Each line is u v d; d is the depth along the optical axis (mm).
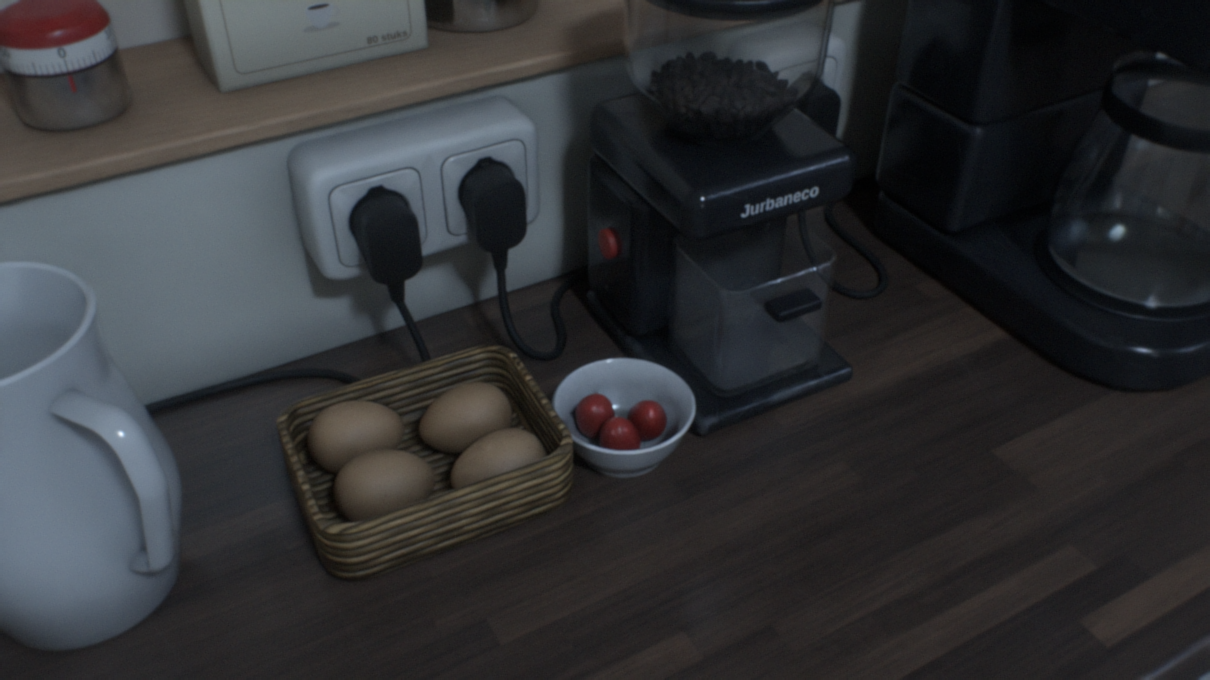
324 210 650
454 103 701
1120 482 664
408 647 570
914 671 560
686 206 614
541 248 804
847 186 655
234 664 562
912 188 812
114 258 644
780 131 661
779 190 630
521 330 777
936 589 601
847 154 646
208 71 677
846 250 857
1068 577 608
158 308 676
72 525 512
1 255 610
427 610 588
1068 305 736
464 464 620
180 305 682
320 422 638
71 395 486
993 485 662
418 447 676
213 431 695
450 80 682
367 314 758
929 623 583
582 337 771
